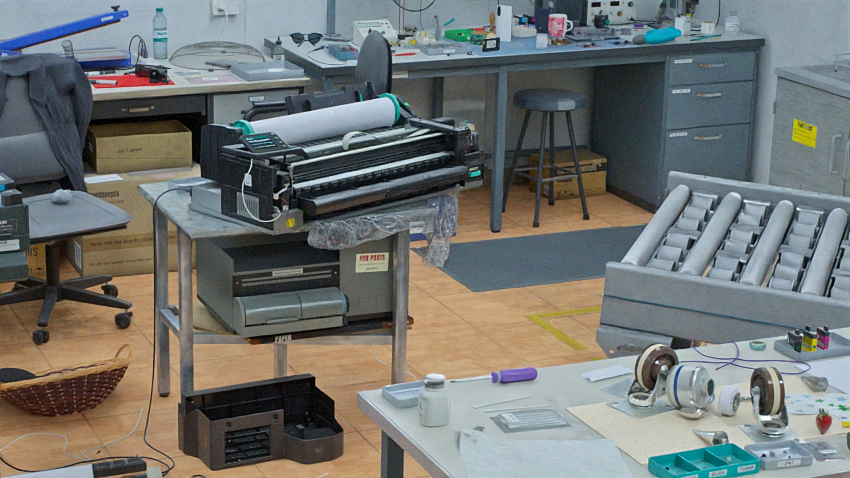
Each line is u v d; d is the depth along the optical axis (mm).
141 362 6398
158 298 5960
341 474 5466
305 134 5682
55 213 6594
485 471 3500
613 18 8471
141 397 6072
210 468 5485
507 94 8678
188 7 7997
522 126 8186
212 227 5404
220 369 6333
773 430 3639
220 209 5500
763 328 4727
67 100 6936
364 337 5728
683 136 8199
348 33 8250
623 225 8120
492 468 3514
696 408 3780
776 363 4090
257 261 5593
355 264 5666
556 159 8561
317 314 5576
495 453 3585
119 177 7308
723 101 8221
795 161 7028
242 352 6501
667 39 7992
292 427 5783
